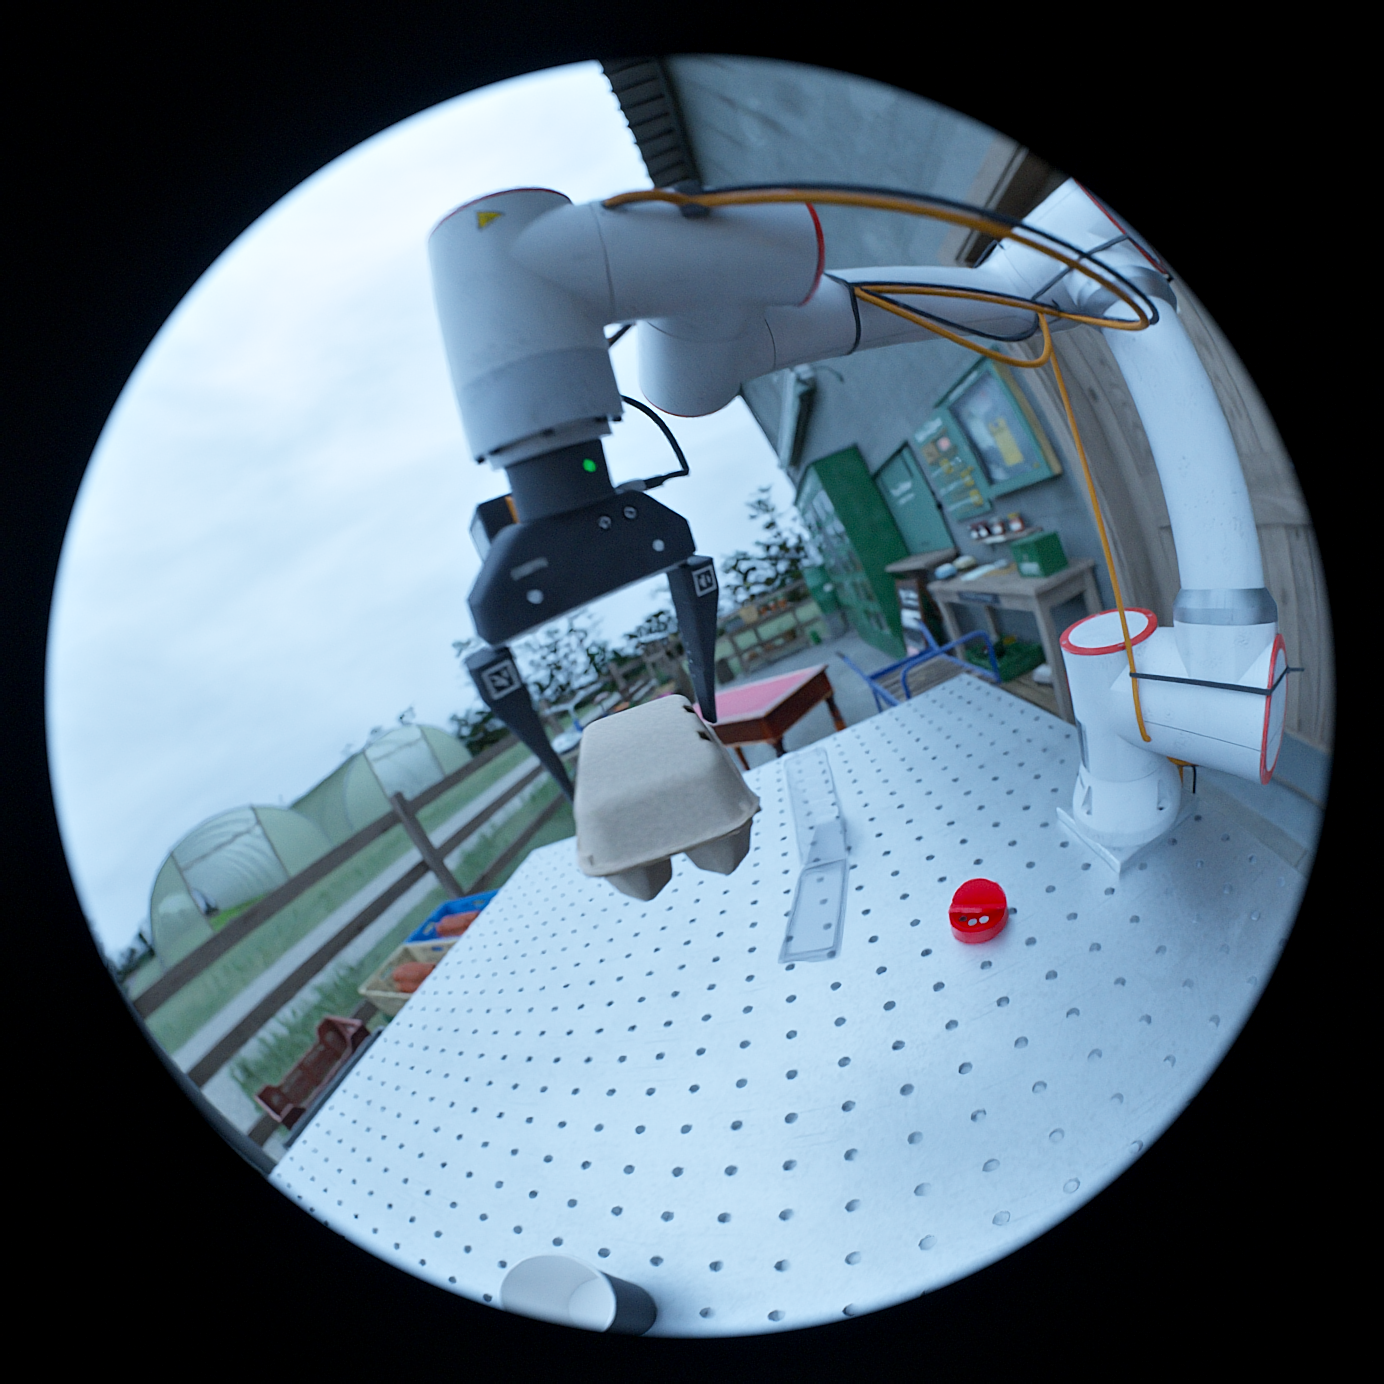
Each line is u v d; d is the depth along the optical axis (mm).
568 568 205
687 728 259
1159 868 245
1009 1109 162
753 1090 303
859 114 464
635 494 215
